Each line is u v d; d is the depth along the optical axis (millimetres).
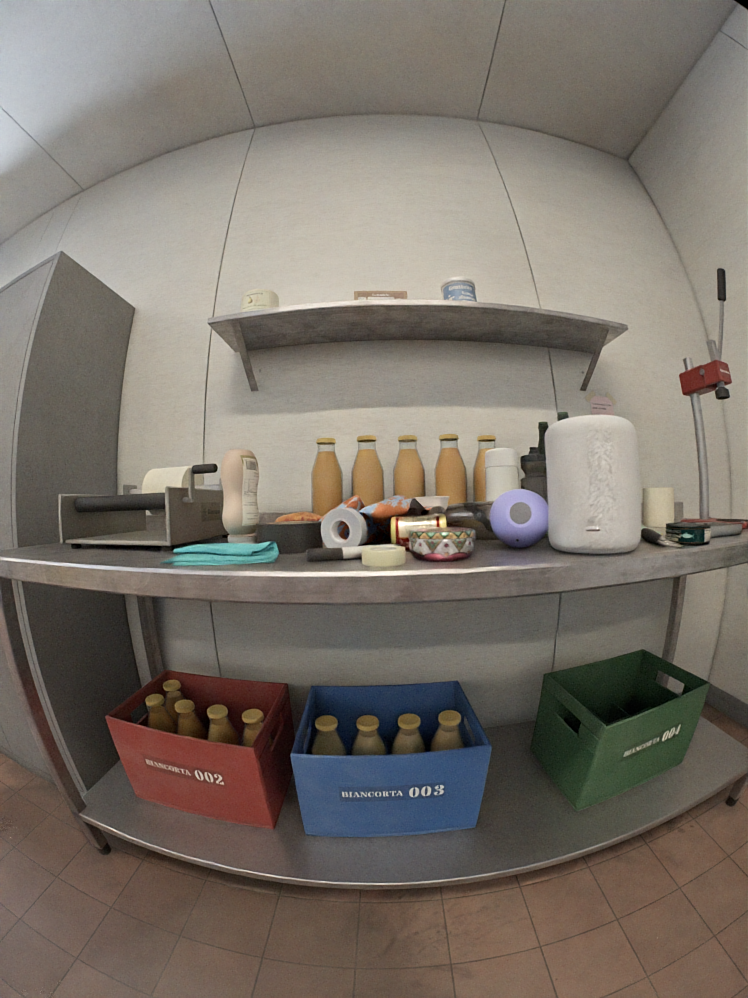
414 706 862
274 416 1043
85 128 630
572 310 995
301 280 1029
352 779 570
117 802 557
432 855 507
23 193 816
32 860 321
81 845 467
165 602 1072
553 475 457
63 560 433
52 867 338
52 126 499
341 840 566
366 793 570
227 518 549
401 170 1000
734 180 410
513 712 1037
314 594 393
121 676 979
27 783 599
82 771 656
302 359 1035
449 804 572
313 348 1033
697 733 642
